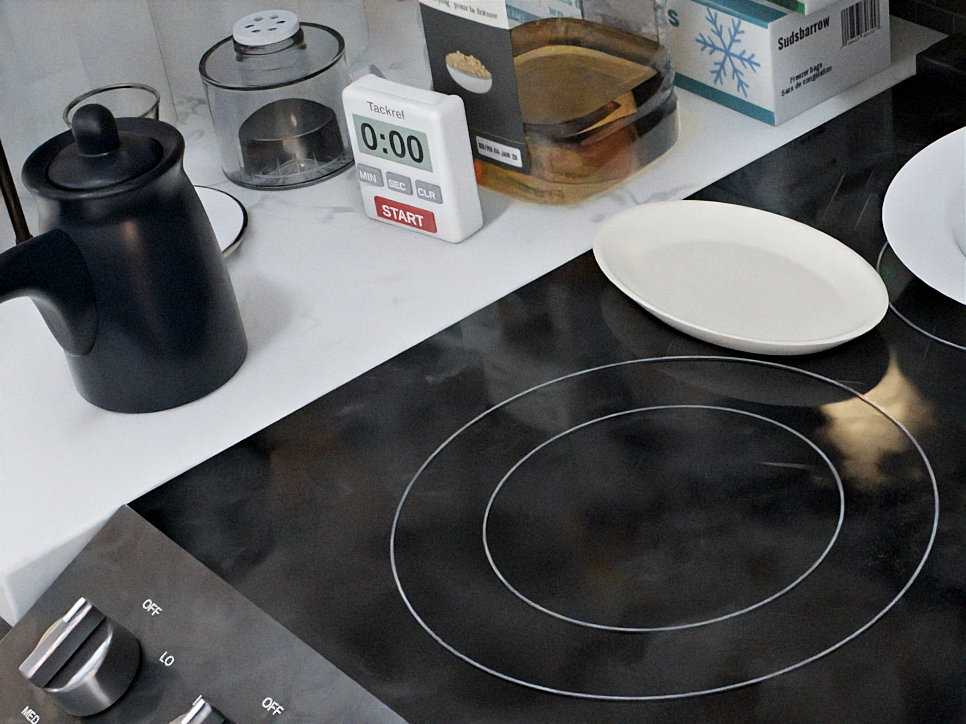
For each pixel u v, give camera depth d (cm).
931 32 122.1
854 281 98.7
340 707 80.1
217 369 97.1
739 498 88.1
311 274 105.4
